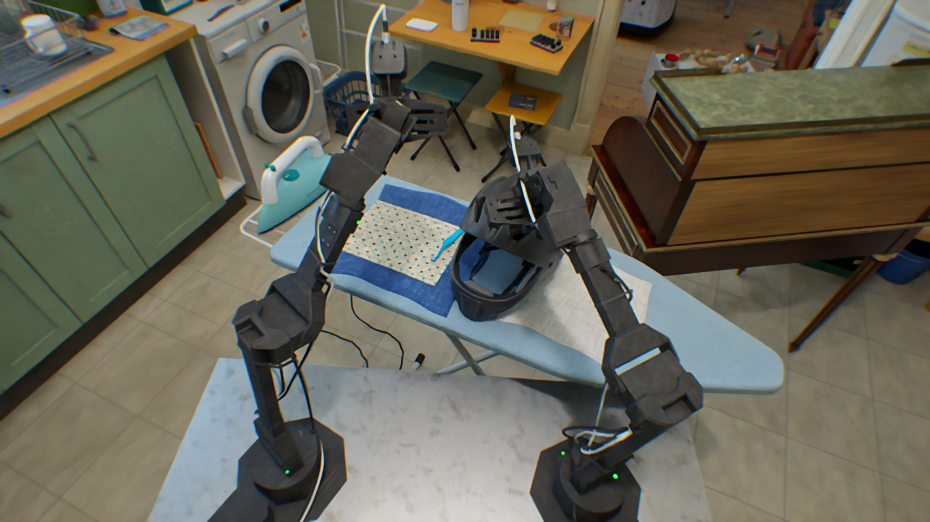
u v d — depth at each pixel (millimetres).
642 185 1438
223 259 2317
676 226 1361
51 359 1878
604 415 1109
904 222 1512
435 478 1007
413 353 2023
